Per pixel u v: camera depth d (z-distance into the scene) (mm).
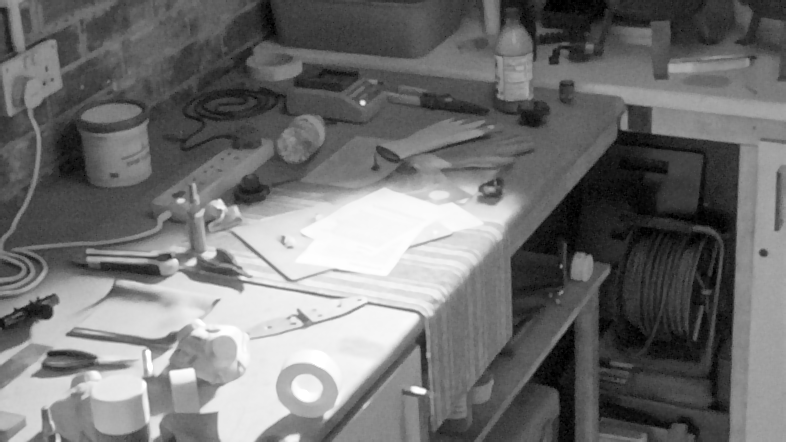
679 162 3649
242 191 2697
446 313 2380
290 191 2723
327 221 2589
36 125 2667
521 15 3159
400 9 3211
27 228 2655
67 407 2051
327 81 3005
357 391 2151
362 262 2457
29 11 2702
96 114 2790
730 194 3653
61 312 2376
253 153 2813
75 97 2849
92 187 2796
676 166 3652
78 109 2800
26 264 2520
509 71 2960
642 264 3420
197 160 2880
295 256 2485
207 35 3216
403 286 2385
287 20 3335
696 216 3641
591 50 3169
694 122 3045
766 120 2983
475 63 3219
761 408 3203
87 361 2220
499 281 2562
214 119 3057
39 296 2427
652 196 3680
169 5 3079
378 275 2422
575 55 3173
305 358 2049
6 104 2627
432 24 3265
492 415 2721
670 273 3390
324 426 2075
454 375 2437
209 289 2419
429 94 3074
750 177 3041
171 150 2932
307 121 2816
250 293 2400
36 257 2536
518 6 3153
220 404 2116
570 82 3036
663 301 3387
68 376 2204
